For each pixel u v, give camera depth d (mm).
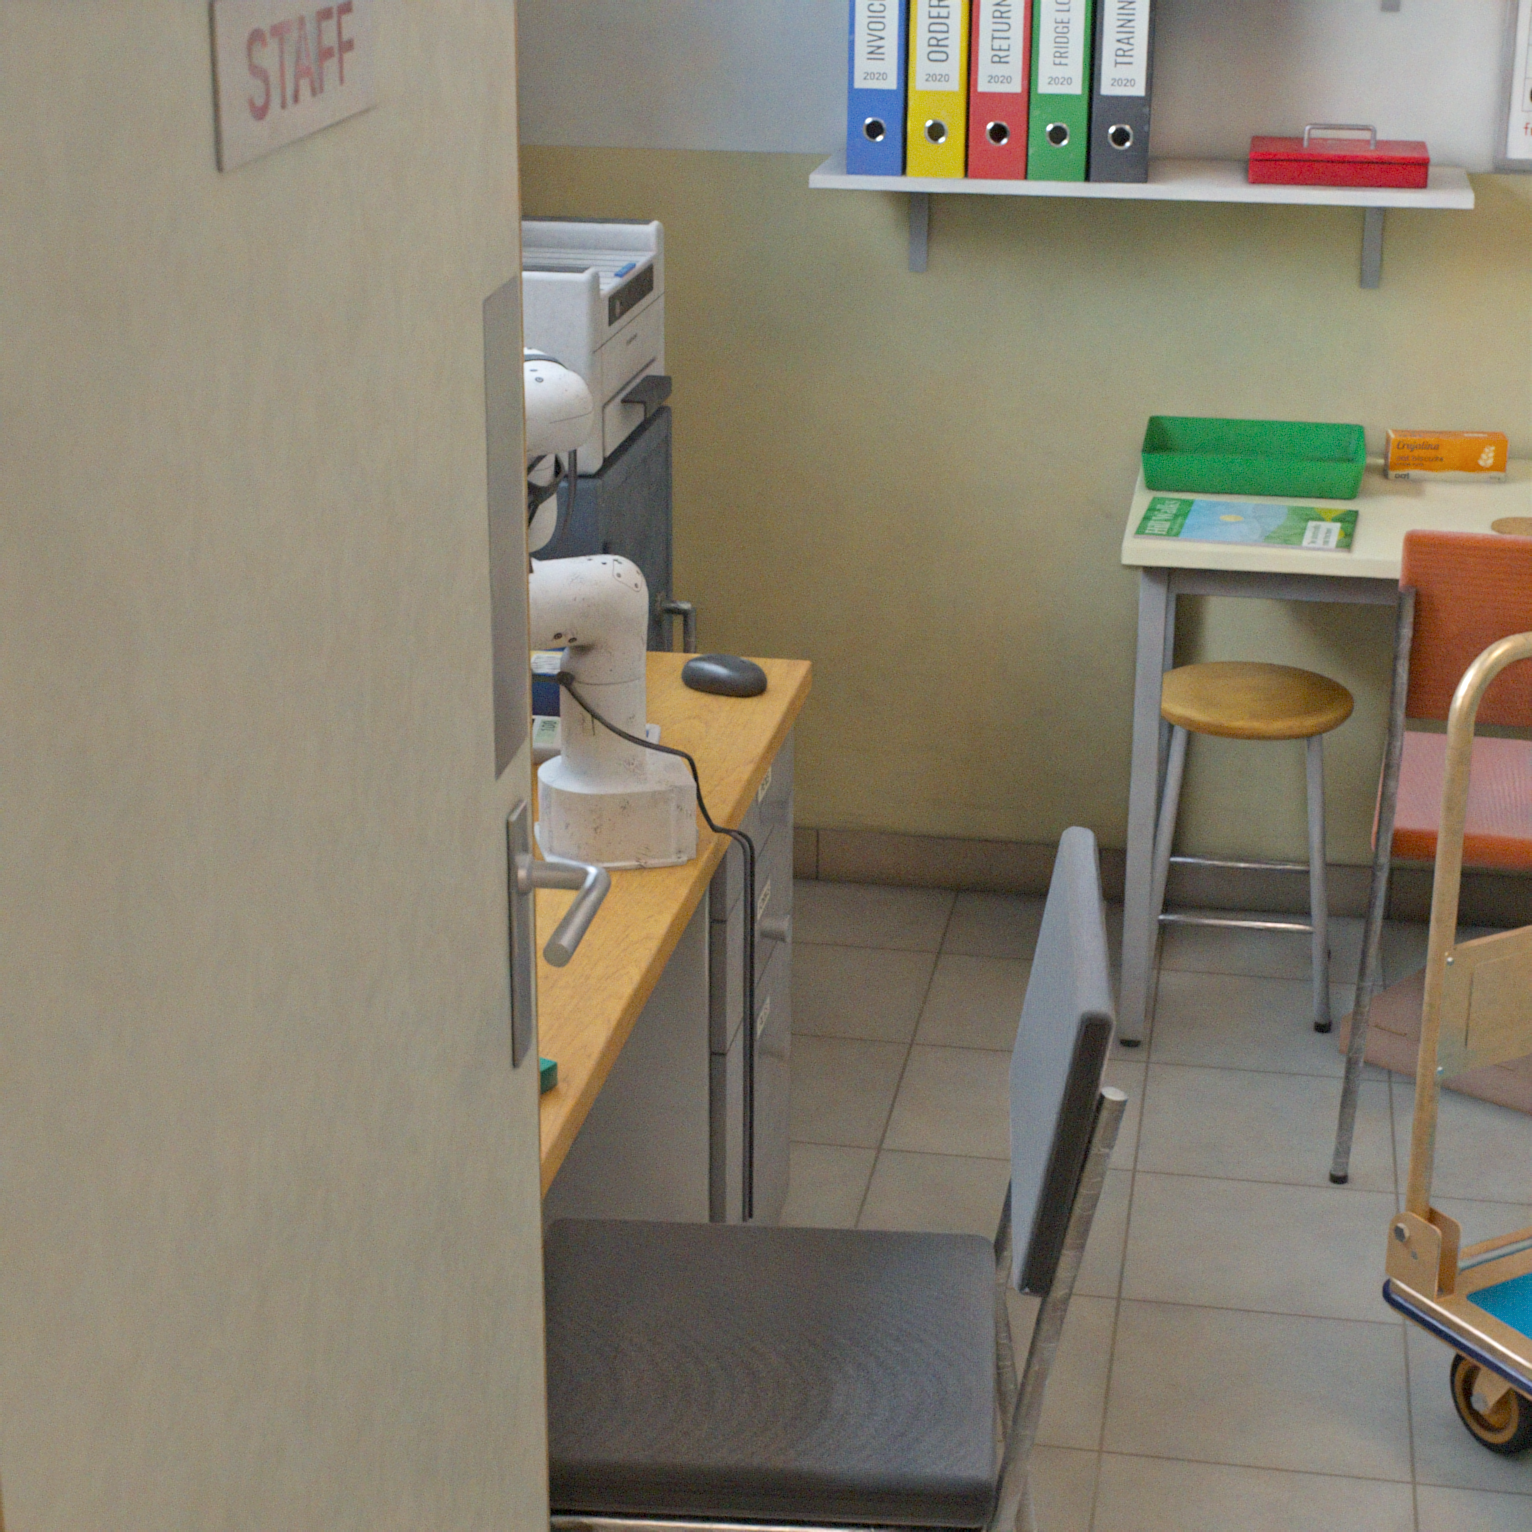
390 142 1496
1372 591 3828
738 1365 2421
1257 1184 3712
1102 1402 3224
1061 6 3918
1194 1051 4086
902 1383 2396
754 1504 2275
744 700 3188
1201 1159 3776
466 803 1742
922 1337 2465
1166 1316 3400
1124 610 4463
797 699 3235
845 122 4294
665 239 4398
